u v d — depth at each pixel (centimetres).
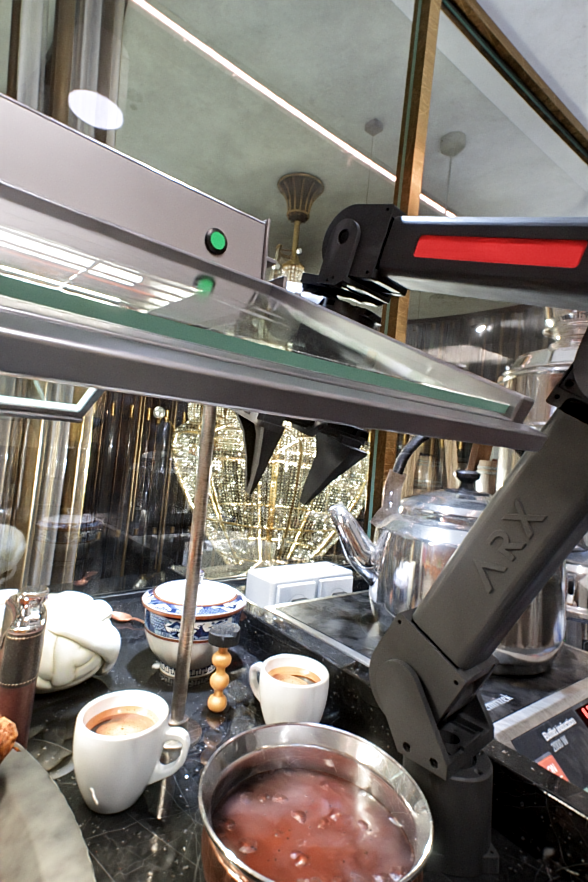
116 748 35.8
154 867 33.1
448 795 35.0
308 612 68.5
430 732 34.6
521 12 137.7
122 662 59.7
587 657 64.3
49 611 51.6
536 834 37.2
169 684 55.3
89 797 36.5
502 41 143.7
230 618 57.1
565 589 58.2
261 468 46.1
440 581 36.4
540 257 33.9
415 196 123.3
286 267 226.6
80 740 36.5
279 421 44.6
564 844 35.9
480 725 39.3
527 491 32.9
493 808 39.6
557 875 36.0
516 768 39.0
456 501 60.3
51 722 47.3
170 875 32.6
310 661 50.8
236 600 59.1
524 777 38.2
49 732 45.8
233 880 28.2
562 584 57.3
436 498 62.0
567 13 137.3
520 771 38.7
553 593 56.0
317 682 49.2
